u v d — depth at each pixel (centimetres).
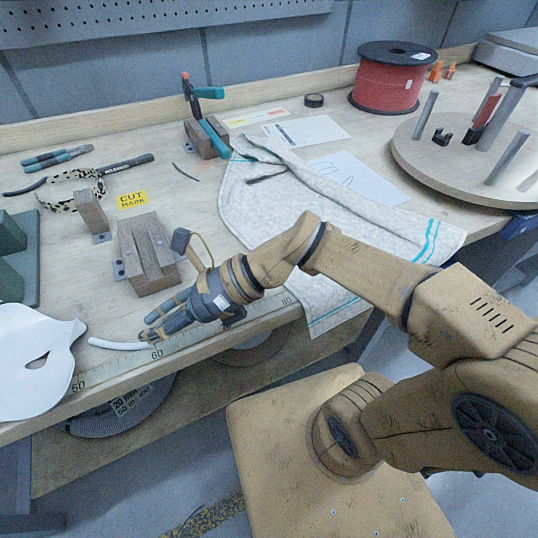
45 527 87.4
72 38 64.0
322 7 80.8
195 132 69.5
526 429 14.2
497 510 99.3
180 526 96.9
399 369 130.0
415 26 98.5
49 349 38.6
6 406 34.6
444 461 22.8
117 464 107.8
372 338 94.1
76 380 37.6
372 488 44.7
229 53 80.3
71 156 71.1
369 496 44.2
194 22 71.1
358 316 124.1
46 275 48.8
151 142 76.8
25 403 35.2
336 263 25.4
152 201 61.1
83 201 49.4
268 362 111.5
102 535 95.6
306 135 78.7
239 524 97.2
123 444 94.4
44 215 58.4
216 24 73.2
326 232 29.1
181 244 33.2
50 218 57.8
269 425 50.3
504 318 17.3
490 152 64.4
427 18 98.3
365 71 84.2
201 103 84.3
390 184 64.6
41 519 87.0
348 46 93.4
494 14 108.7
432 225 55.7
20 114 70.5
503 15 110.8
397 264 21.2
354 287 23.3
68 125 74.3
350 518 42.6
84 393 36.8
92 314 44.0
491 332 16.8
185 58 76.9
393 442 28.1
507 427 15.1
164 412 100.4
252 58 83.7
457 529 96.3
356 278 23.4
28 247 51.4
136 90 77.2
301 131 80.2
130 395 91.3
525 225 58.7
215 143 66.6
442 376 18.1
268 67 87.3
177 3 67.3
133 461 108.4
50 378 37.4
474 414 16.7
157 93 79.7
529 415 14.0
